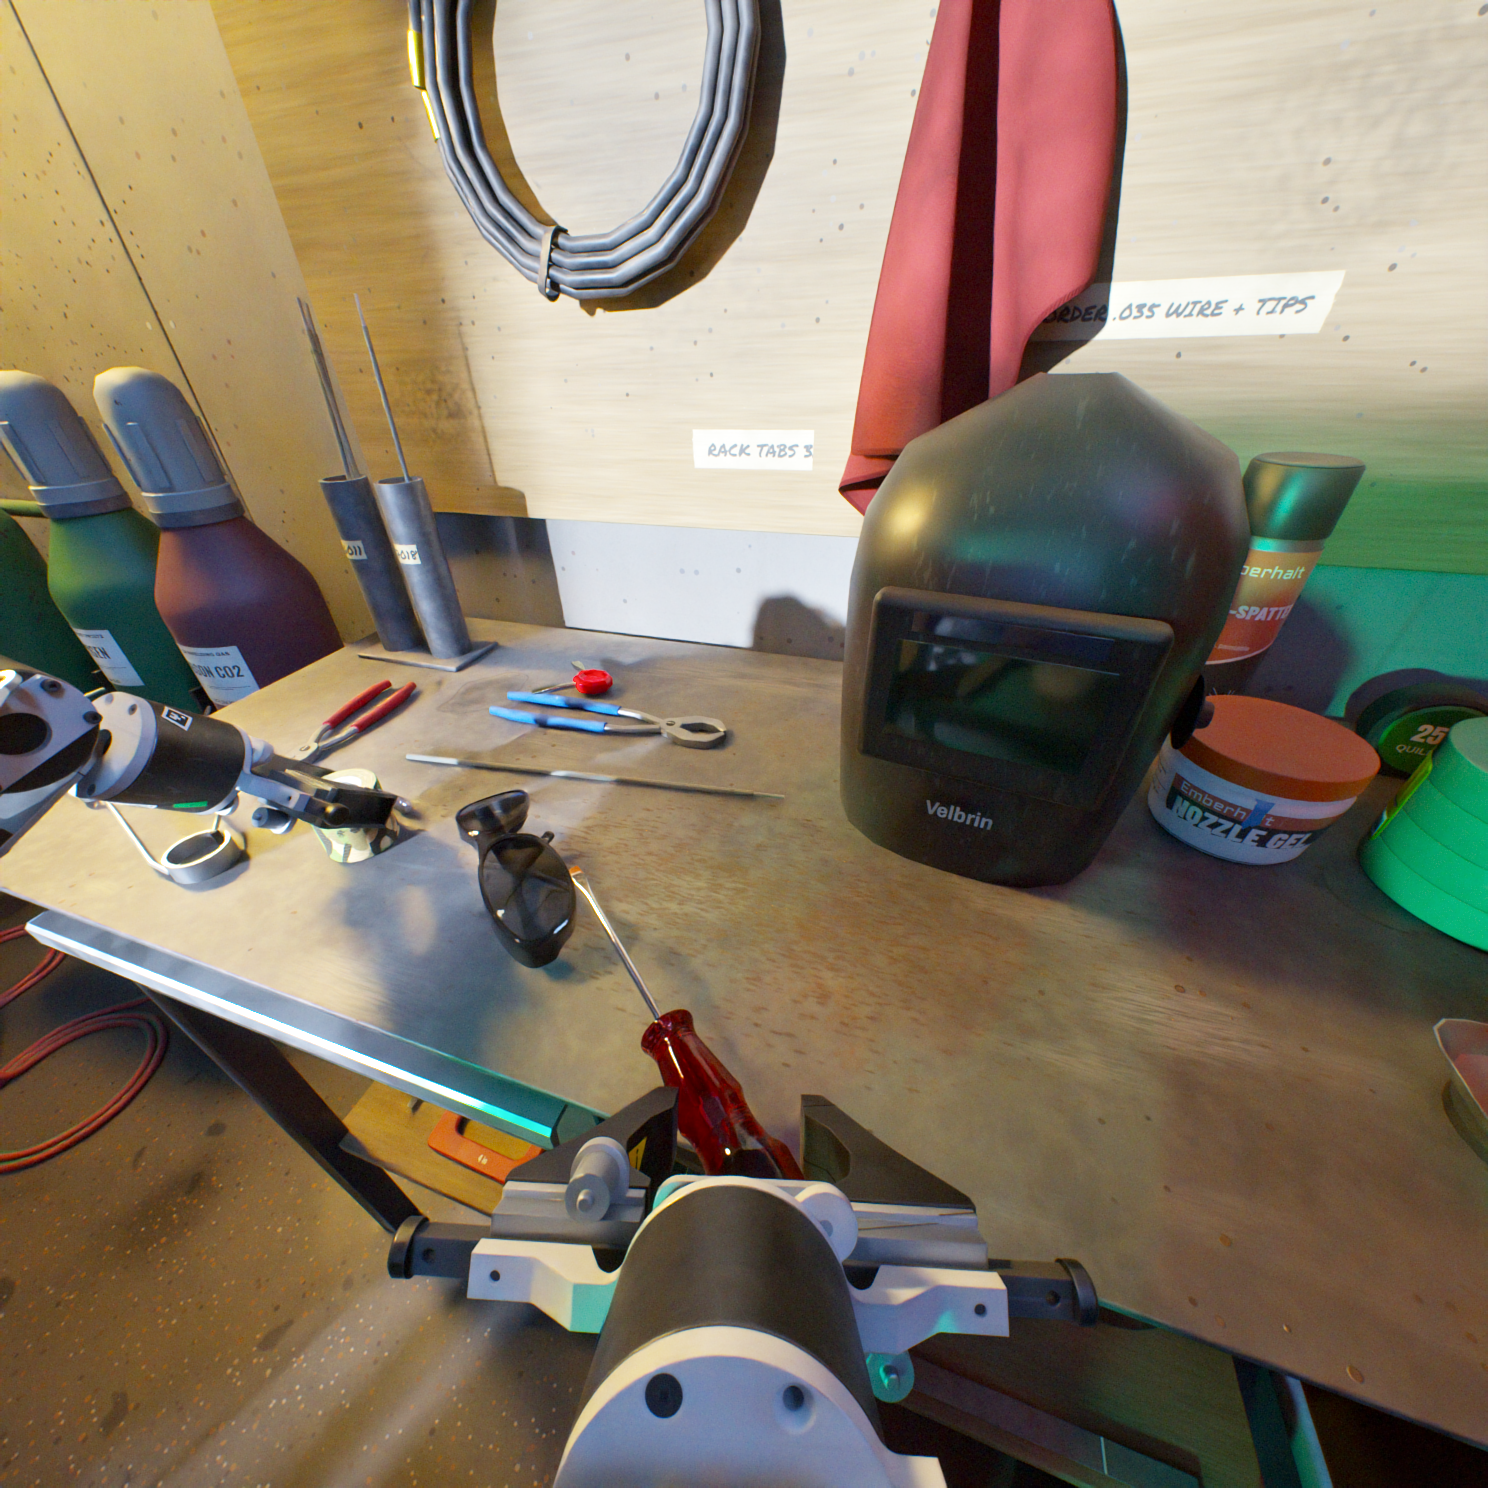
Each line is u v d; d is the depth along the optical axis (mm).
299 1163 1065
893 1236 154
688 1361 93
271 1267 944
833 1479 89
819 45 428
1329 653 549
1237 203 406
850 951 365
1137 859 420
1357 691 558
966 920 381
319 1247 964
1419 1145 271
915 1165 186
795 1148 277
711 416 589
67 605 786
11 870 444
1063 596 294
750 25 408
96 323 789
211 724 333
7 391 693
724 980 351
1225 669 475
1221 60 376
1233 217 410
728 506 633
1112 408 304
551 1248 152
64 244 739
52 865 447
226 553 723
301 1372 846
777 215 487
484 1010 339
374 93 531
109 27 588
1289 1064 302
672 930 381
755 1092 298
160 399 650
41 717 260
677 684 655
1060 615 279
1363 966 346
